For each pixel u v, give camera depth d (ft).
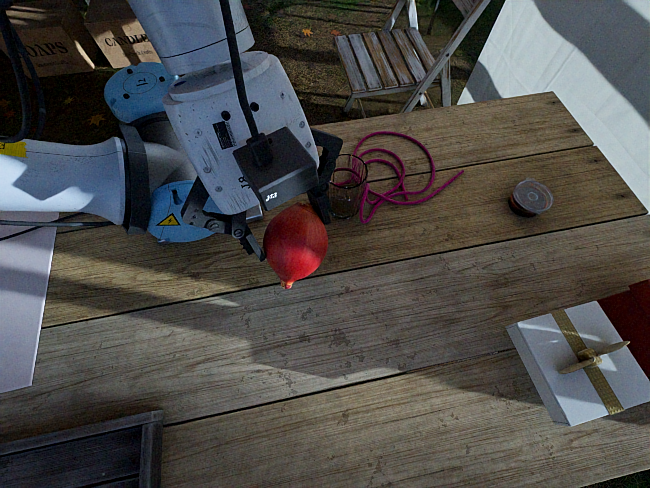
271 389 1.340
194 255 1.629
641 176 2.686
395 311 1.492
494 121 2.063
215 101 0.655
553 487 1.184
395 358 1.396
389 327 1.458
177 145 1.072
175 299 1.522
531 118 2.075
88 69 6.113
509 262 1.606
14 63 0.576
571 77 3.167
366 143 1.978
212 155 0.721
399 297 1.523
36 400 1.323
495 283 1.555
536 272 1.581
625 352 1.148
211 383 1.351
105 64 6.242
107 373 1.370
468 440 1.253
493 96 4.284
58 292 1.539
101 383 1.352
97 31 5.570
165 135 1.081
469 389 1.337
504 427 1.273
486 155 1.931
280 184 0.607
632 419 1.285
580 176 1.858
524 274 1.576
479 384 1.346
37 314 1.487
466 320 1.472
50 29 5.405
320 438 1.257
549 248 1.642
